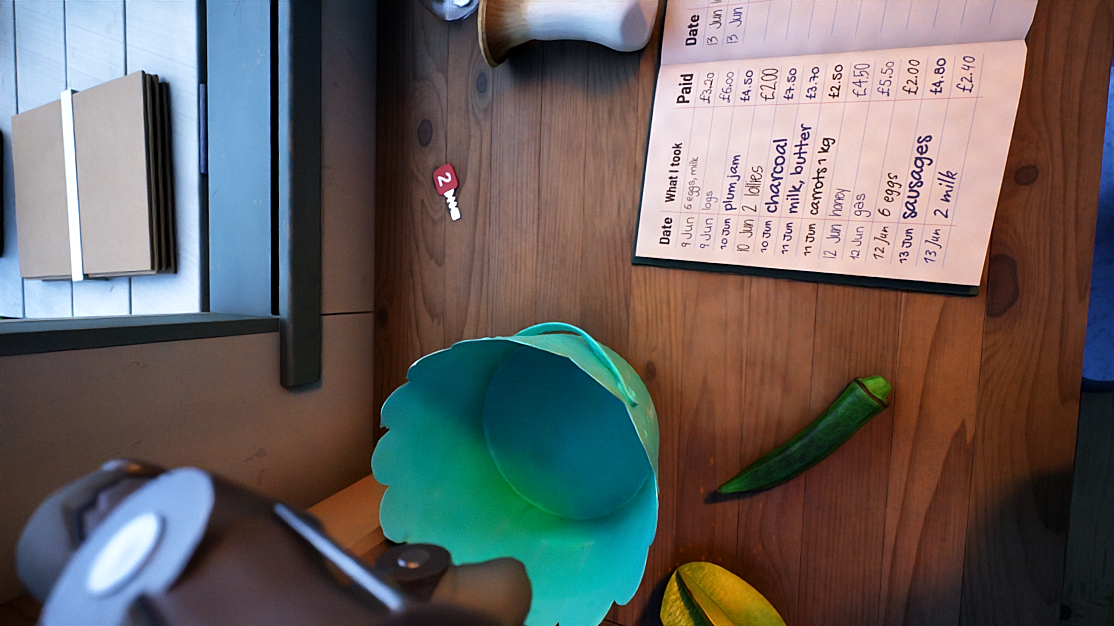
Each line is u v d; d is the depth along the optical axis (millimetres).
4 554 206
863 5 262
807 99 274
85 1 416
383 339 425
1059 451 246
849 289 280
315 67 342
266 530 50
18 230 445
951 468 264
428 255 402
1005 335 253
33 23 455
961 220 250
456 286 391
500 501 353
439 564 90
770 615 270
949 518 266
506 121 367
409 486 296
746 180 290
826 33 271
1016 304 250
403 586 83
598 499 344
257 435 322
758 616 272
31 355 211
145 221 362
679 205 307
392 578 83
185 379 275
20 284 486
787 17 277
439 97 391
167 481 53
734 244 296
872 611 282
